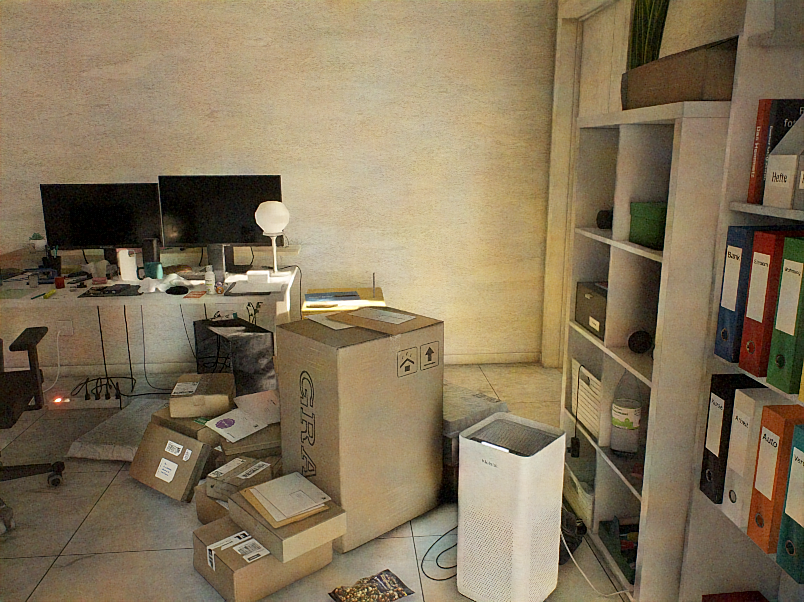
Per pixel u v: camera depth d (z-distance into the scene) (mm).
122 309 3918
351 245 3943
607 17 3291
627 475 2010
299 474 2249
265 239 3376
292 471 2356
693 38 2285
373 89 3750
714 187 1649
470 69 3768
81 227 3279
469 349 4156
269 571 1987
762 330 1445
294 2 3612
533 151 3904
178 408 2743
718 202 1659
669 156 1999
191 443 2567
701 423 1720
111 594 2012
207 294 2840
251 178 3304
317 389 2149
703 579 1832
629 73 2018
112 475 2749
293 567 2047
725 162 1580
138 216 3317
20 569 2137
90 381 3875
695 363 1755
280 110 3734
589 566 2136
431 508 2463
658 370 1756
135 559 2183
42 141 3669
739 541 1813
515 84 3808
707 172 1639
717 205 1660
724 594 1810
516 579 1846
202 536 2073
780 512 1429
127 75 3627
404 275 4012
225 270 3348
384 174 3863
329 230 3912
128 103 3660
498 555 1873
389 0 3649
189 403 2745
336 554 2203
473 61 3760
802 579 1348
